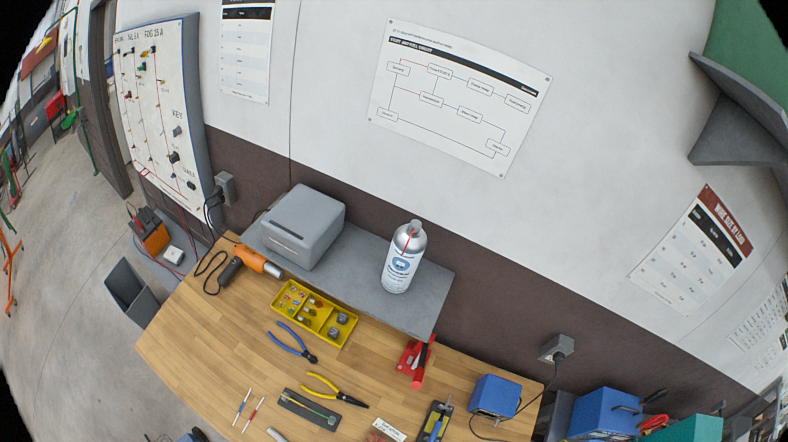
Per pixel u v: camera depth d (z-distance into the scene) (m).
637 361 0.705
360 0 0.398
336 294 0.648
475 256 0.695
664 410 0.843
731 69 0.128
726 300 0.417
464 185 0.584
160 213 1.423
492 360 0.981
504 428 0.802
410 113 0.524
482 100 0.457
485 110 0.467
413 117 0.527
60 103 1.680
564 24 0.314
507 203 0.571
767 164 0.118
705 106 0.254
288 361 0.815
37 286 0.916
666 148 0.350
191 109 0.672
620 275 0.555
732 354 0.476
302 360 0.829
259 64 0.551
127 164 2.222
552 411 0.903
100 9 0.540
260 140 0.713
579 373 0.855
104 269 1.488
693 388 0.670
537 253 0.618
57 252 1.273
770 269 0.270
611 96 0.353
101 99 1.173
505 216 0.592
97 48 0.805
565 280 0.632
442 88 0.469
